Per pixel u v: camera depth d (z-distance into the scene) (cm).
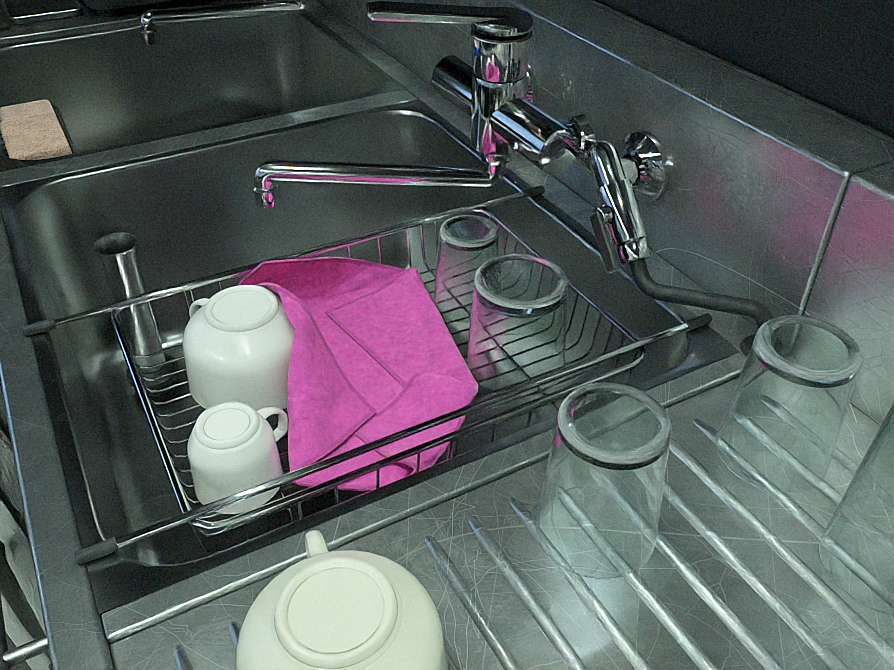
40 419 56.7
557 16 78.0
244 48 128.6
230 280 99.2
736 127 61.0
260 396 62.6
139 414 89.3
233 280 99.4
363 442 61.3
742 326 65.3
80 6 123.1
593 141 68.0
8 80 114.6
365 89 110.6
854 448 55.6
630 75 69.6
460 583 46.7
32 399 58.2
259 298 64.2
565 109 79.4
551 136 65.5
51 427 56.2
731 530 50.2
